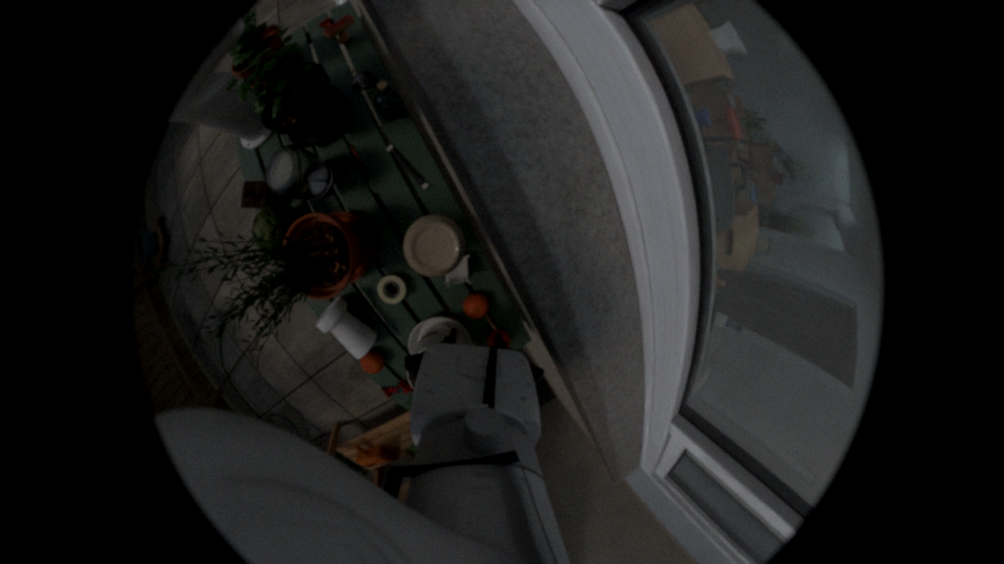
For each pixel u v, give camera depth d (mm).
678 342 194
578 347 217
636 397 314
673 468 398
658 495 452
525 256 167
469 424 84
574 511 639
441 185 368
